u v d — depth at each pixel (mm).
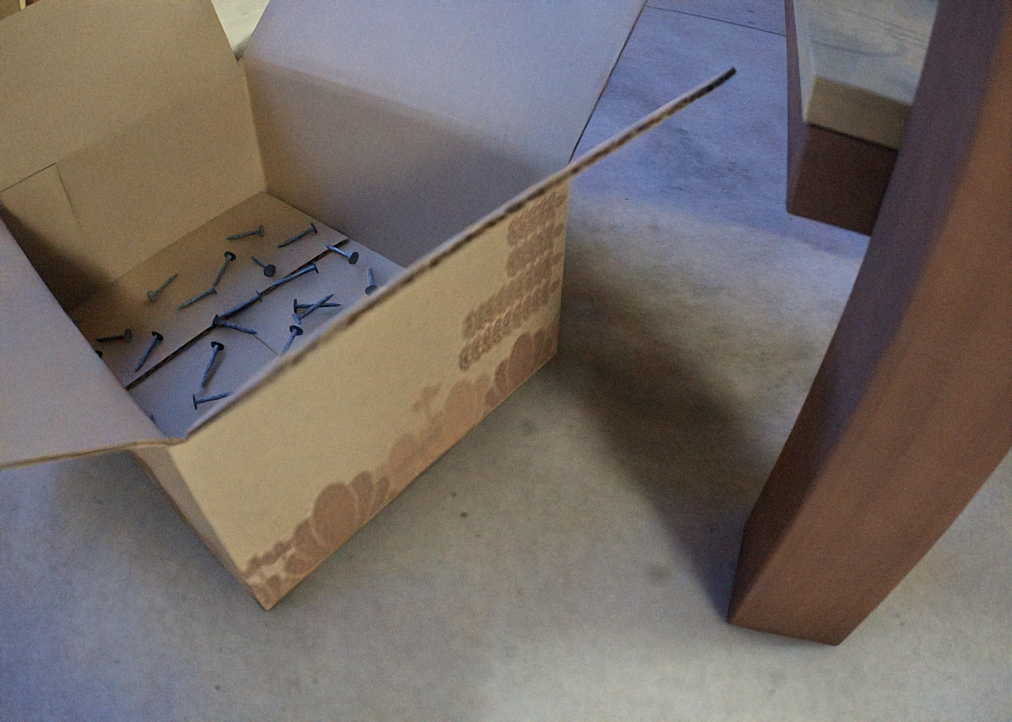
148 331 443
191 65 456
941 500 211
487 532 353
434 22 395
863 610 271
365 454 323
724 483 376
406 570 336
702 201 581
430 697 288
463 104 380
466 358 358
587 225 548
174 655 290
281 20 464
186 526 345
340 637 307
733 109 727
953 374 176
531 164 364
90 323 448
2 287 254
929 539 226
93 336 438
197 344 440
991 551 333
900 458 205
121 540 334
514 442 396
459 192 414
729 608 315
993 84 120
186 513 304
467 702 287
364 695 286
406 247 482
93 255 457
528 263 363
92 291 469
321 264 502
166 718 265
